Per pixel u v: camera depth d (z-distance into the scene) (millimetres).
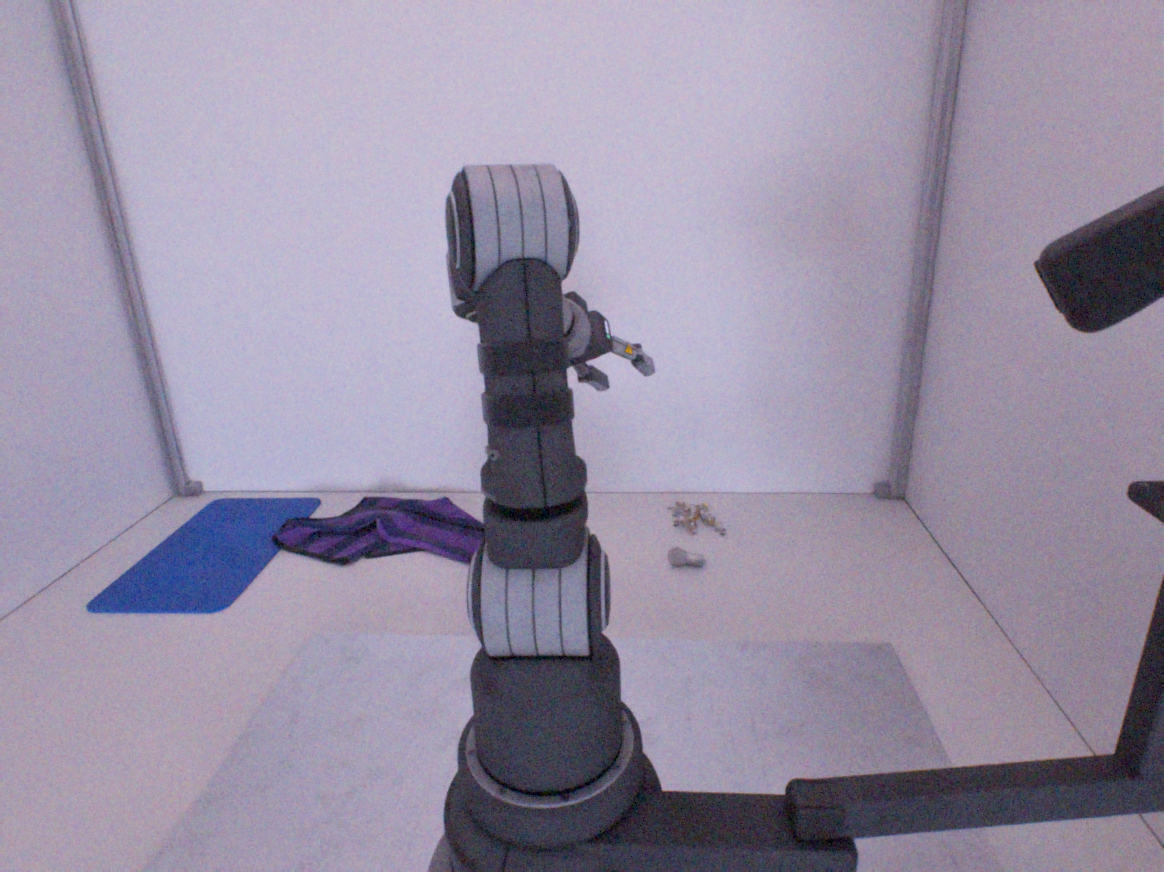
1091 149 619
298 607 860
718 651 746
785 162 952
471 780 409
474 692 399
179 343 1096
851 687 689
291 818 568
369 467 1146
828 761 606
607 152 963
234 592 888
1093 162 617
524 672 381
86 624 839
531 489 353
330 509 1105
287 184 1005
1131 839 540
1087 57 624
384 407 1109
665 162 962
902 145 936
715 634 789
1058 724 651
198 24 942
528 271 343
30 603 884
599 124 952
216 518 1079
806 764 604
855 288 1001
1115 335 589
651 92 934
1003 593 778
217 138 990
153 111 983
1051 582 684
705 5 897
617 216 990
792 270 999
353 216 1014
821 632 787
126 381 1061
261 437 1141
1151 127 545
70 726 684
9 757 649
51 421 927
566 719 380
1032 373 718
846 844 392
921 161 941
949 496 918
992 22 797
